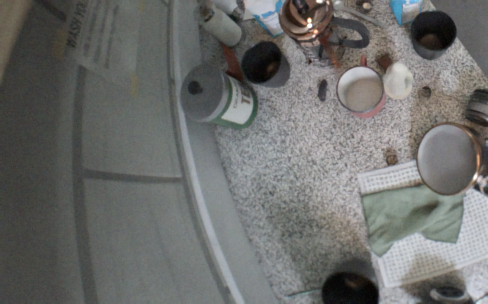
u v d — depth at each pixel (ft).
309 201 1.180
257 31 1.825
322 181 1.253
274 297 0.793
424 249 1.015
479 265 0.935
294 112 1.489
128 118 0.771
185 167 0.992
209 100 1.098
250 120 1.408
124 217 0.462
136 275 0.344
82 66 0.611
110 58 0.799
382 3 1.952
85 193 0.370
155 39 1.261
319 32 1.244
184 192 0.870
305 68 1.662
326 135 1.413
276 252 0.980
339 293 0.791
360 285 0.881
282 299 0.801
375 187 1.232
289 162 1.308
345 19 1.359
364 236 1.072
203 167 1.072
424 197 1.186
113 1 0.943
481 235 1.037
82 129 0.491
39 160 0.271
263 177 1.243
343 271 0.781
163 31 1.387
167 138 0.977
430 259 0.977
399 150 1.362
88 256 0.250
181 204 0.795
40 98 0.359
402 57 1.703
